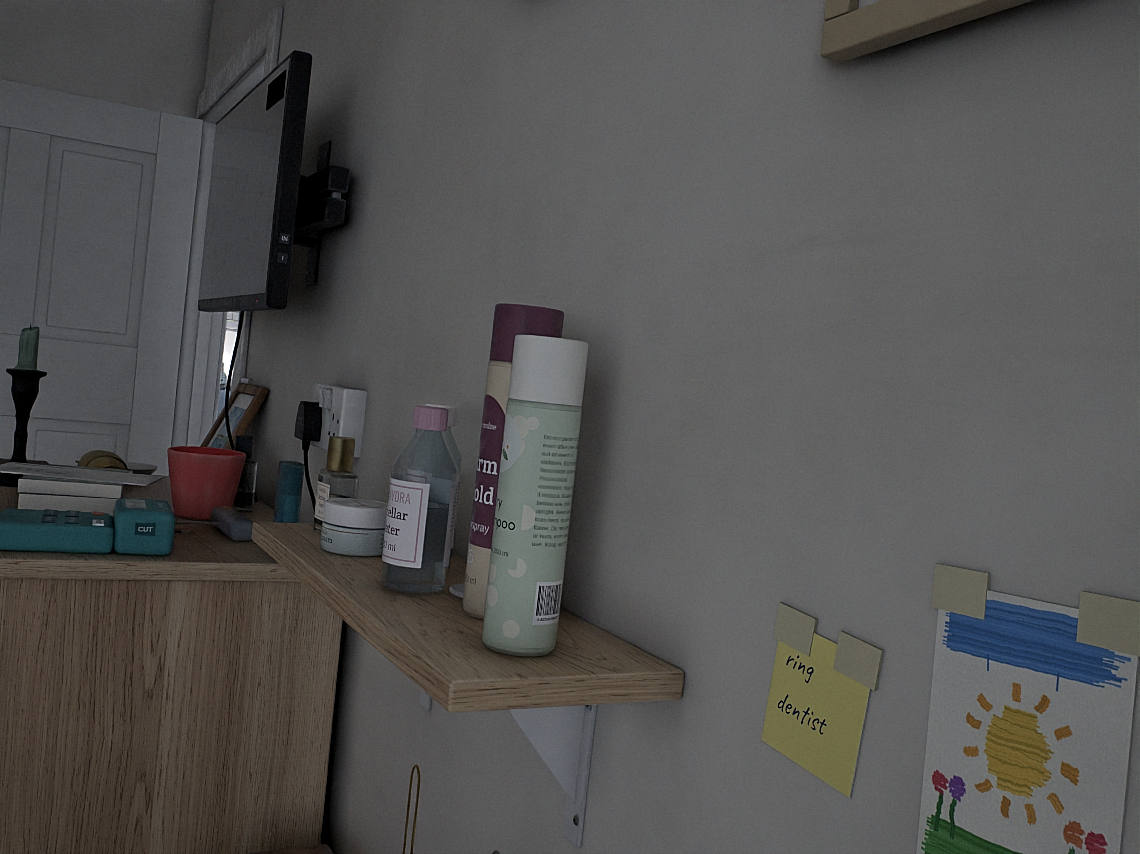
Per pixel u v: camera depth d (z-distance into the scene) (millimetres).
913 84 561
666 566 729
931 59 551
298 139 1333
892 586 547
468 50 1132
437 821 1042
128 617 1177
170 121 2676
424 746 1087
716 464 688
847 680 568
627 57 831
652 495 751
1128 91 450
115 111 2612
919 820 517
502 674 642
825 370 605
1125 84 451
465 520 1039
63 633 1146
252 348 1978
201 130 2714
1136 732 425
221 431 1887
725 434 682
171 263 2708
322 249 1593
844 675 570
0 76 2569
